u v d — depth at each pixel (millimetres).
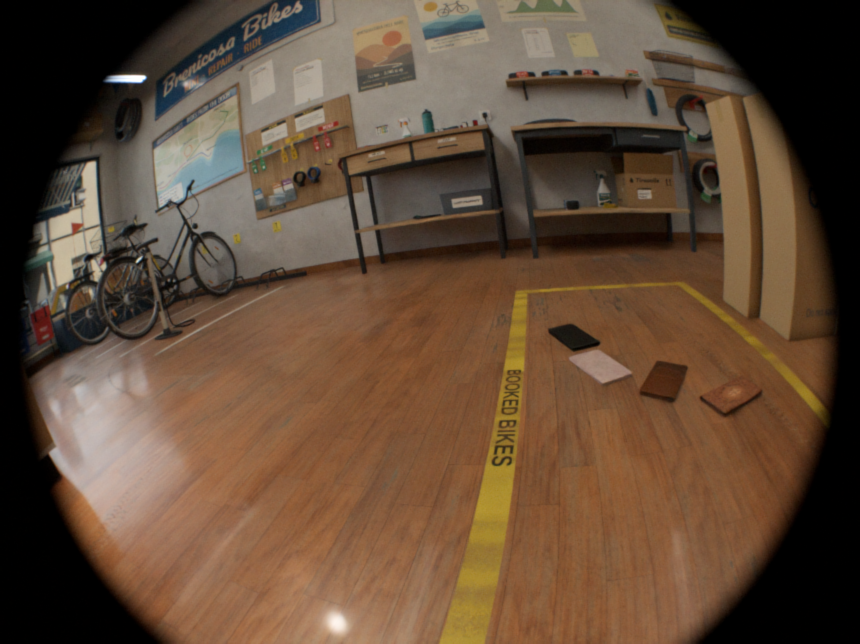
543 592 356
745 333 836
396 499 572
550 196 2607
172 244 3673
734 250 966
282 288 2838
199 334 1916
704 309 1074
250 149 3003
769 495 335
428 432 746
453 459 652
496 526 483
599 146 2322
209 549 461
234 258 3423
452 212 2469
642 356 870
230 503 580
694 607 246
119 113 3028
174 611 318
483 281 1900
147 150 3306
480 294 1672
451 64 2376
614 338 1005
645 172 1985
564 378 853
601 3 1796
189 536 485
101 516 487
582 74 2051
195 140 3104
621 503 461
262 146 2967
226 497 597
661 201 2027
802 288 641
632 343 952
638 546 376
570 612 316
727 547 301
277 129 2874
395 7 2229
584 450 600
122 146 3388
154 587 352
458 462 641
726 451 470
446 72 2413
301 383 1065
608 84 2128
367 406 885
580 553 399
